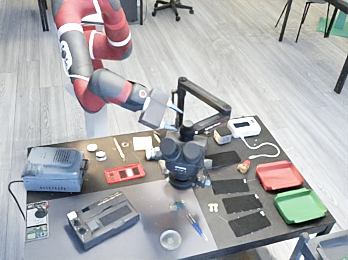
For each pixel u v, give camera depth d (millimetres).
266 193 1458
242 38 4263
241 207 1389
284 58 3938
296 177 1530
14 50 3720
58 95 3155
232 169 1551
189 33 4282
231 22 4607
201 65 3711
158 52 3872
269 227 1332
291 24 4673
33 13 4458
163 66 3649
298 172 1520
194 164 1135
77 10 1342
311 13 5013
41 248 1208
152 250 1227
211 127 1389
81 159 1396
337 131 2997
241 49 4042
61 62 3590
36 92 3170
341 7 3245
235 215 1364
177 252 1227
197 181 1260
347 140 2914
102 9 1378
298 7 5162
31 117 2900
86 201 1370
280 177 1526
